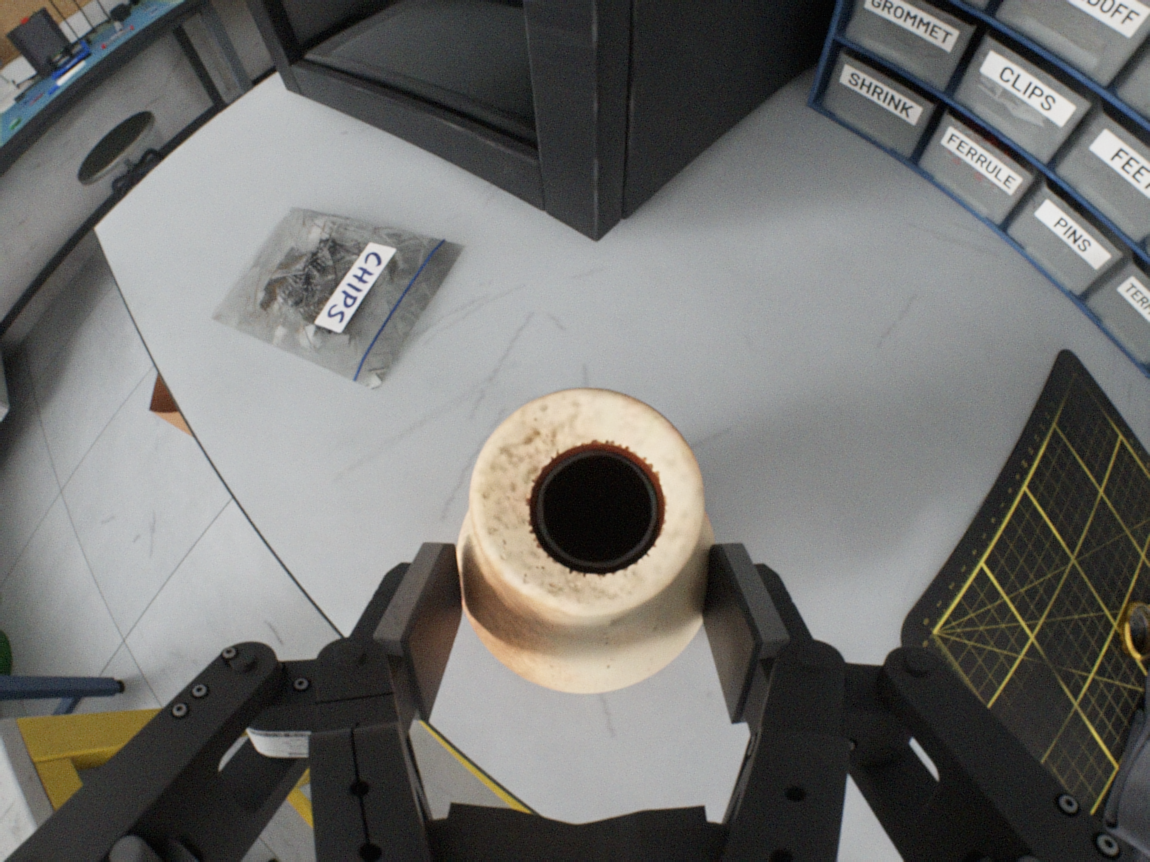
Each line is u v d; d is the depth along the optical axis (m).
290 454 0.201
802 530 0.178
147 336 0.235
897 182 0.248
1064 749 0.122
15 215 1.136
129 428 1.184
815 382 0.201
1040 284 0.217
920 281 0.219
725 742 0.151
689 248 0.230
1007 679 0.140
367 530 0.188
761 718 0.061
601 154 0.170
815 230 0.232
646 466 0.070
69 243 1.359
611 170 0.182
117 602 0.985
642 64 0.148
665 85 0.168
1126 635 0.131
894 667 0.064
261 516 0.191
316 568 0.183
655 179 0.217
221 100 1.571
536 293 0.224
